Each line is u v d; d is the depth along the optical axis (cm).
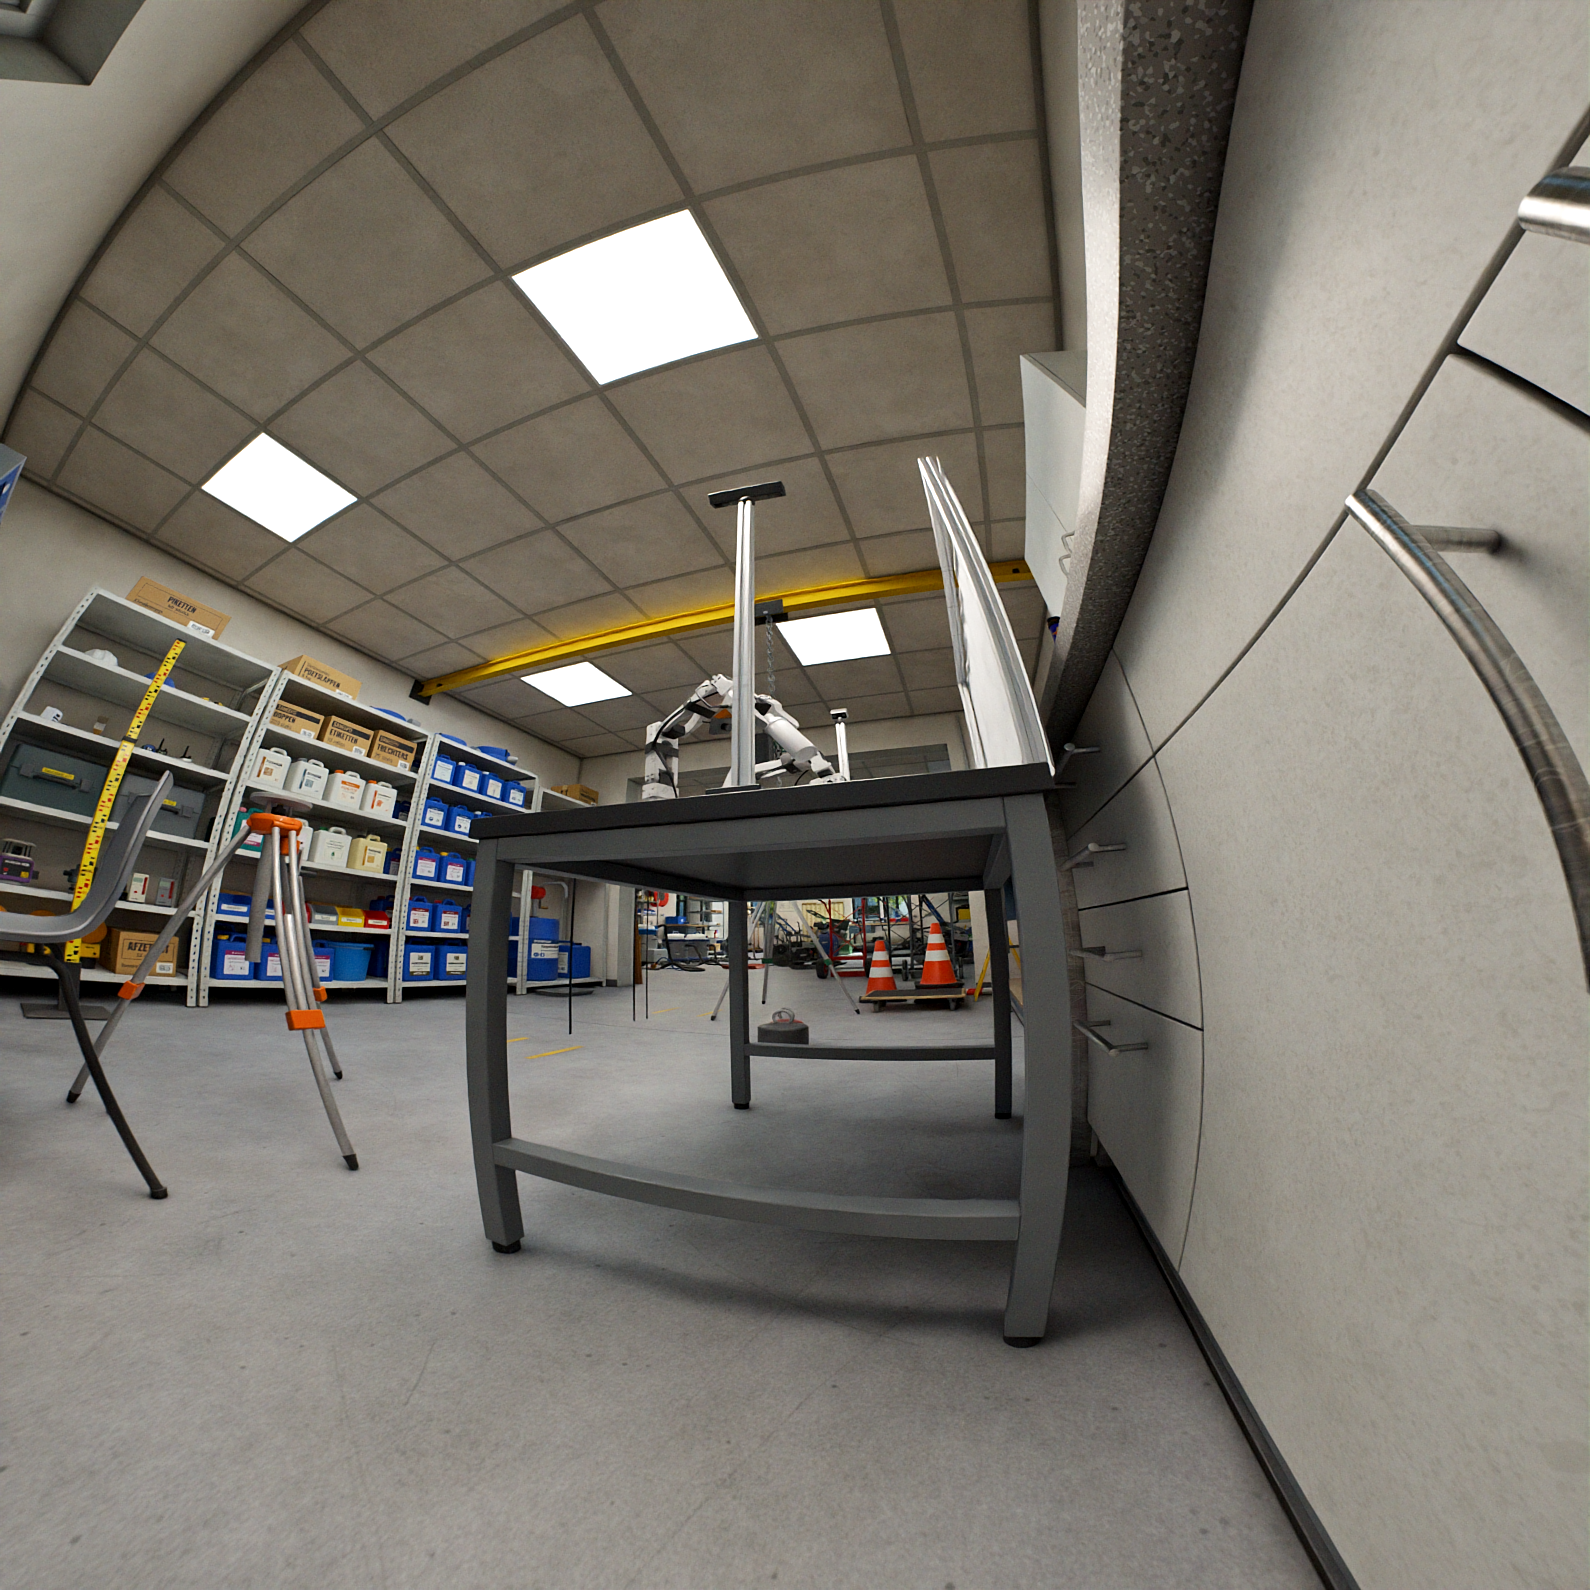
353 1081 106.1
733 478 188.2
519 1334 27.7
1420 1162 9.0
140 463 113.5
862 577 257.6
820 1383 23.2
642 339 117.4
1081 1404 16.4
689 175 58.0
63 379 63.5
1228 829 29.2
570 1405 18.7
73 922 53.3
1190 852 35.5
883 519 213.2
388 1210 48.6
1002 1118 96.9
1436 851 12.0
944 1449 14.1
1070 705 59.6
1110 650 46.5
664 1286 40.1
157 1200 32.1
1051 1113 36.1
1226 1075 26.9
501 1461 11.7
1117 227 9.2
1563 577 5.4
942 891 120.9
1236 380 13.6
